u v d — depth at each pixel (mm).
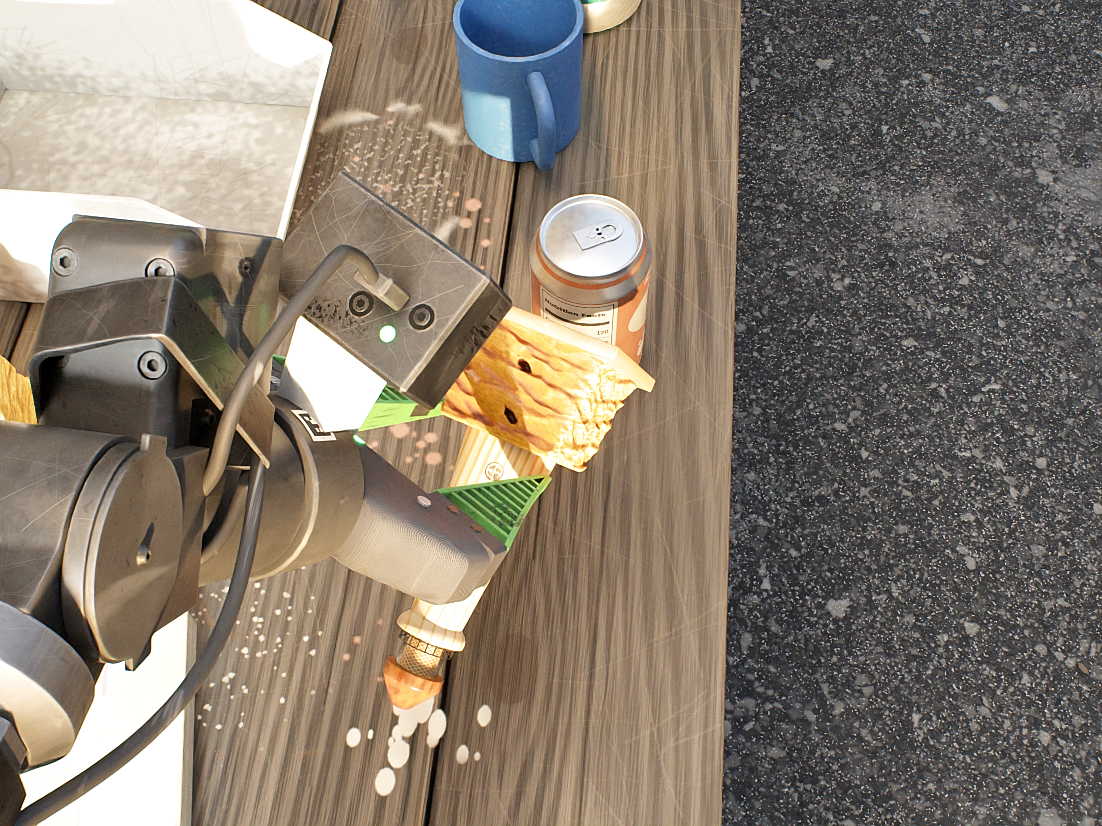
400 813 616
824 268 1893
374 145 836
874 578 1639
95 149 831
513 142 808
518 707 643
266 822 614
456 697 646
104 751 612
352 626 666
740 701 1557
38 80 848
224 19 784
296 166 750
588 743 633
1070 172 1988
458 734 636
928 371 1799
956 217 1942
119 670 633
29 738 252
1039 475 1713
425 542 421
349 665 655
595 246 644
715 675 651
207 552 340
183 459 313
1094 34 2146
